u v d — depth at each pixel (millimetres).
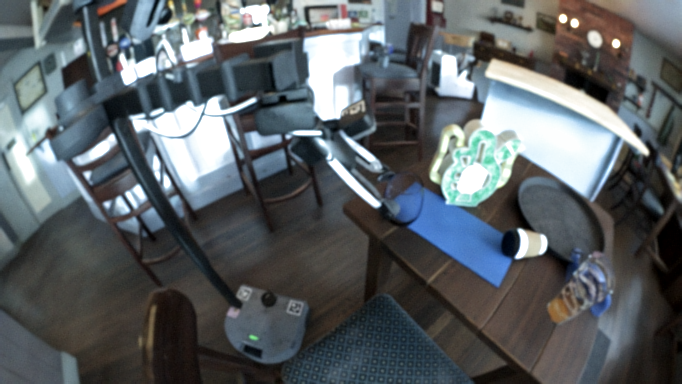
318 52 1646
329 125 349
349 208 578
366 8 3193
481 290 383
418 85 1514
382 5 3280
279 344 832
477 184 509
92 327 840
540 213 502
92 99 264
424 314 1038
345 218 1570
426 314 1037
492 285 386
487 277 398
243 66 212
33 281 901
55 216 1715
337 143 368
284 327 891
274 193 1801
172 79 230
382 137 2367
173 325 257
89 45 229
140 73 1105
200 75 224
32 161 1253
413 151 2146
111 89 303
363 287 1189
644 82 1055
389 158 2072
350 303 1124
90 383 529
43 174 1440
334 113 2083
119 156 846
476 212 537
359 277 1236
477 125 431
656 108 1002
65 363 473
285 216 1612
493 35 3379
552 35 2446
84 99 247
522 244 380
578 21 1652
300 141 363
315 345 561
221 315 1070
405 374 472
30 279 899
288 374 495
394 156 2093
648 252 691
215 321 1041
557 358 232
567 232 437
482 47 3562
